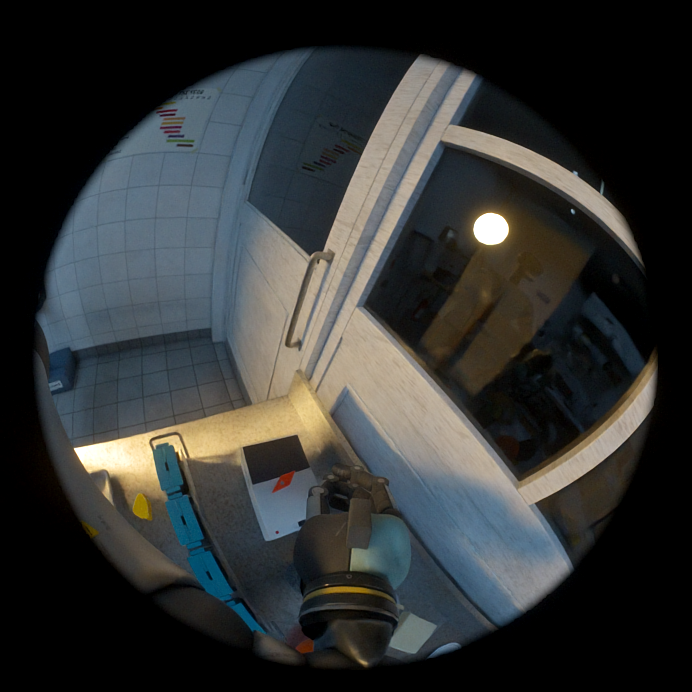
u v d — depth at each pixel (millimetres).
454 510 398
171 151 633
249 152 857
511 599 238
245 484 371
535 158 170
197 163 785
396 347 457
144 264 996
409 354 458
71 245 516
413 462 474
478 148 232
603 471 174
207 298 1469
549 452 2475
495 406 908
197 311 1487
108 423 872
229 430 435
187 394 1289
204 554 191
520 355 3327
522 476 306
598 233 1635
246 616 144
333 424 439
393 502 169
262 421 484
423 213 2020
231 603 152
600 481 175
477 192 1933
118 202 624
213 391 1394
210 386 1410
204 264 1275
